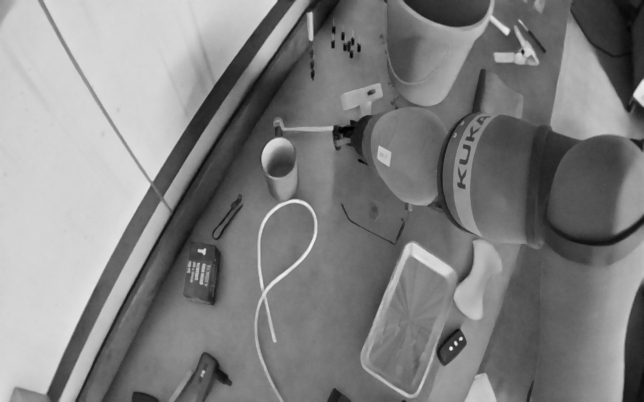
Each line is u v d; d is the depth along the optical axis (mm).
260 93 918
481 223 465
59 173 476
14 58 328
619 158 260
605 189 256
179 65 652
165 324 816
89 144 519
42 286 506
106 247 648
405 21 750
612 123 2026
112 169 592
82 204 549
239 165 935
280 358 794
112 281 700
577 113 2045
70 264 563
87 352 685
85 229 575
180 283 846
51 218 487
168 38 595
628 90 2124
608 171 259
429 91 913
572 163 296
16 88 348
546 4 1121
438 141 595
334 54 1035
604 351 268
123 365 783
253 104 910
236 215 896
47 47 375
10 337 450
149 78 593
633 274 251
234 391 771
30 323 495
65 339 602
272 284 837
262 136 959
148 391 766
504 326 1671
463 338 775
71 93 446
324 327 813
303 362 791
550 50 1050
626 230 244
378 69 1017
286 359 793
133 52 533
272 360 793
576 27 2293
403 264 839
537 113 972
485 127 460
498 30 1069
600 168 265
